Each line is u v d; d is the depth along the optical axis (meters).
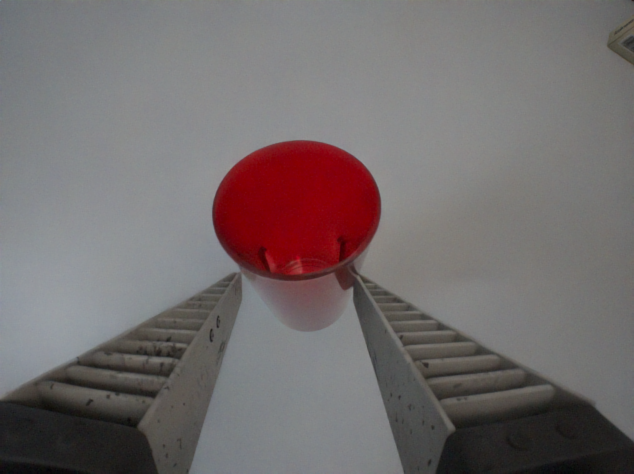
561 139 0.333
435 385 0.074
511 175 0.324
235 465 0.279
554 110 0.337
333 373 0.294
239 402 0.287
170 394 0.068
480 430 0.055
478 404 0.066
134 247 0.299
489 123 0.329
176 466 0.067
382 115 0.324
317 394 0.291
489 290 0.309
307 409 0.289
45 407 0.063
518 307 0.308
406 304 0.127
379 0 0.342
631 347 0.309
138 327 0.098
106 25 0.325
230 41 0.327
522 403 0.067
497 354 0.085
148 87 0.318
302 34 0.332
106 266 0.296
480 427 0.056
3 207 0.296
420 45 0.337
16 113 0.309
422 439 0.068
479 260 0.312
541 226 0.319
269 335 0.296
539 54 0.345
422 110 0.327
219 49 0.326
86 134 0.309
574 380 0.302
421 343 0.101
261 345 0.294
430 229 0.313
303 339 0.297
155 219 0.303
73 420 0.052
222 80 0.322
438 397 0.075
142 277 0.296
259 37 0.329
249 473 0.279
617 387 0.302
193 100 0.318
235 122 0.317
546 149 0.330
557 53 0.347
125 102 0.315
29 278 0.290
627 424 0.298
